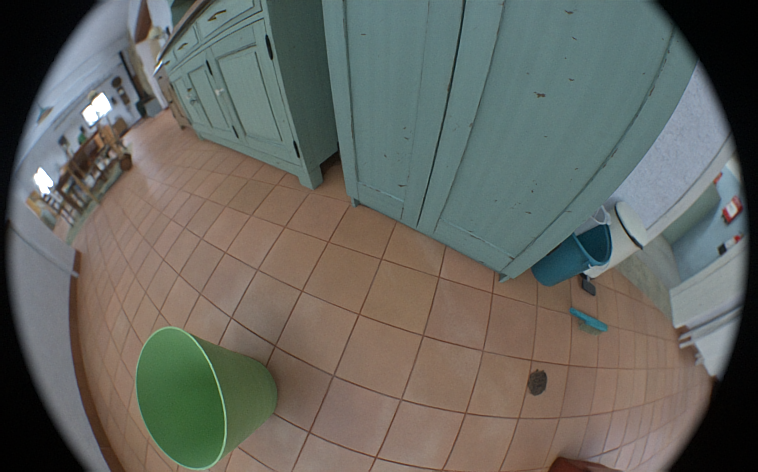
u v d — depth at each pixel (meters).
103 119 2.230
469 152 0.363
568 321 0.535
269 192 0.862
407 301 0.610
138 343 0.442
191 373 0.348
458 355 0.518
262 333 0.546
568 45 0.112
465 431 0.391
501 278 0.621
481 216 0.469
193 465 0.126
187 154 1.179
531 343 0.514
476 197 0.437
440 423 0.413
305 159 0.714
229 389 0.245
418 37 0.228
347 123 0.461
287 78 0.447
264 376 0.425
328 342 0.543
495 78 0.224
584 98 0.154
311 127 0.649
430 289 0.629
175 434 0.178
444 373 0.493
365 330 0.564
